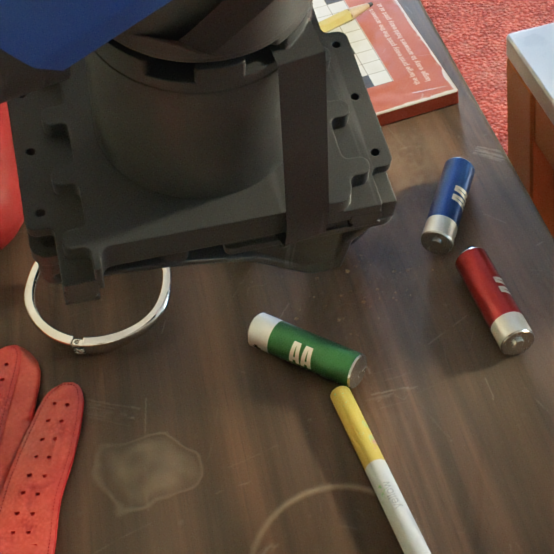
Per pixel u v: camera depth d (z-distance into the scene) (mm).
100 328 493
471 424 434
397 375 455
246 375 464
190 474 432
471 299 480
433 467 422
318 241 379
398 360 461
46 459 439
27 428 453
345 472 425
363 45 610
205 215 295
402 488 417
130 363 476
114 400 463
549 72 617
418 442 431
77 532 419
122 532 417
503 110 1536
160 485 430
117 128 284
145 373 471
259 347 466
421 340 467
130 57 256
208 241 299
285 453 434
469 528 402
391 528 405
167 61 262
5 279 522
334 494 418
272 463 431
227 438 442
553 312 470
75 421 452
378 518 409
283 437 440
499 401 440
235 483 427
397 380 453
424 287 488
